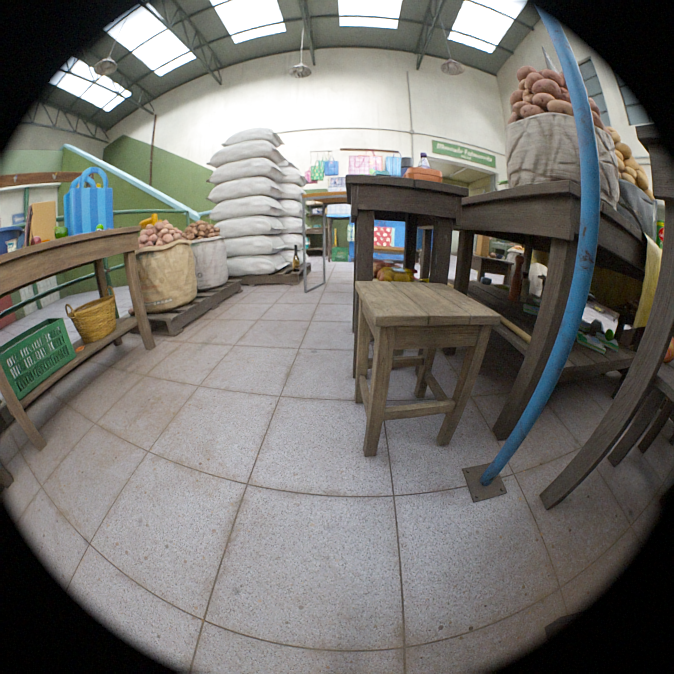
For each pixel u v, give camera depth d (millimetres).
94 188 621
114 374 871
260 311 1795
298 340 1324
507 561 234
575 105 106
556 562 162
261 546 343
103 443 478
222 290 1993
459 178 6078
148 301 1299
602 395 629
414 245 1186
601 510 200
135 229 887
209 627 124
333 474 554
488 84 3203
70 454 362
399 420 745
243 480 511
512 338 657
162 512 353
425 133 4365
